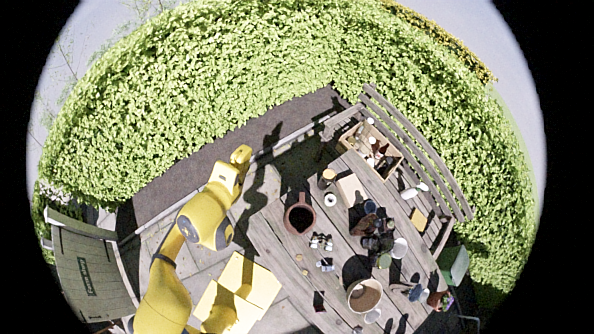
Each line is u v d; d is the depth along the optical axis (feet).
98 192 2.956
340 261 1.897
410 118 4.067
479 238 2.213
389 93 4.390
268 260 1.926
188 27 2.259
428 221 2.888
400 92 4.134
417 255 1.788
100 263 1.953
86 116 1.538
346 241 2.069
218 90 4.204
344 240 2.040
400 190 3.330
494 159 1.557
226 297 2.008
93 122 1.706
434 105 3.248
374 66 4.369
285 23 3.548
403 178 3.476
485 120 1.663
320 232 2.108
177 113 3.678
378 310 1.269
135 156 3.513
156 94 2.784
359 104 3.836
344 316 1.458
